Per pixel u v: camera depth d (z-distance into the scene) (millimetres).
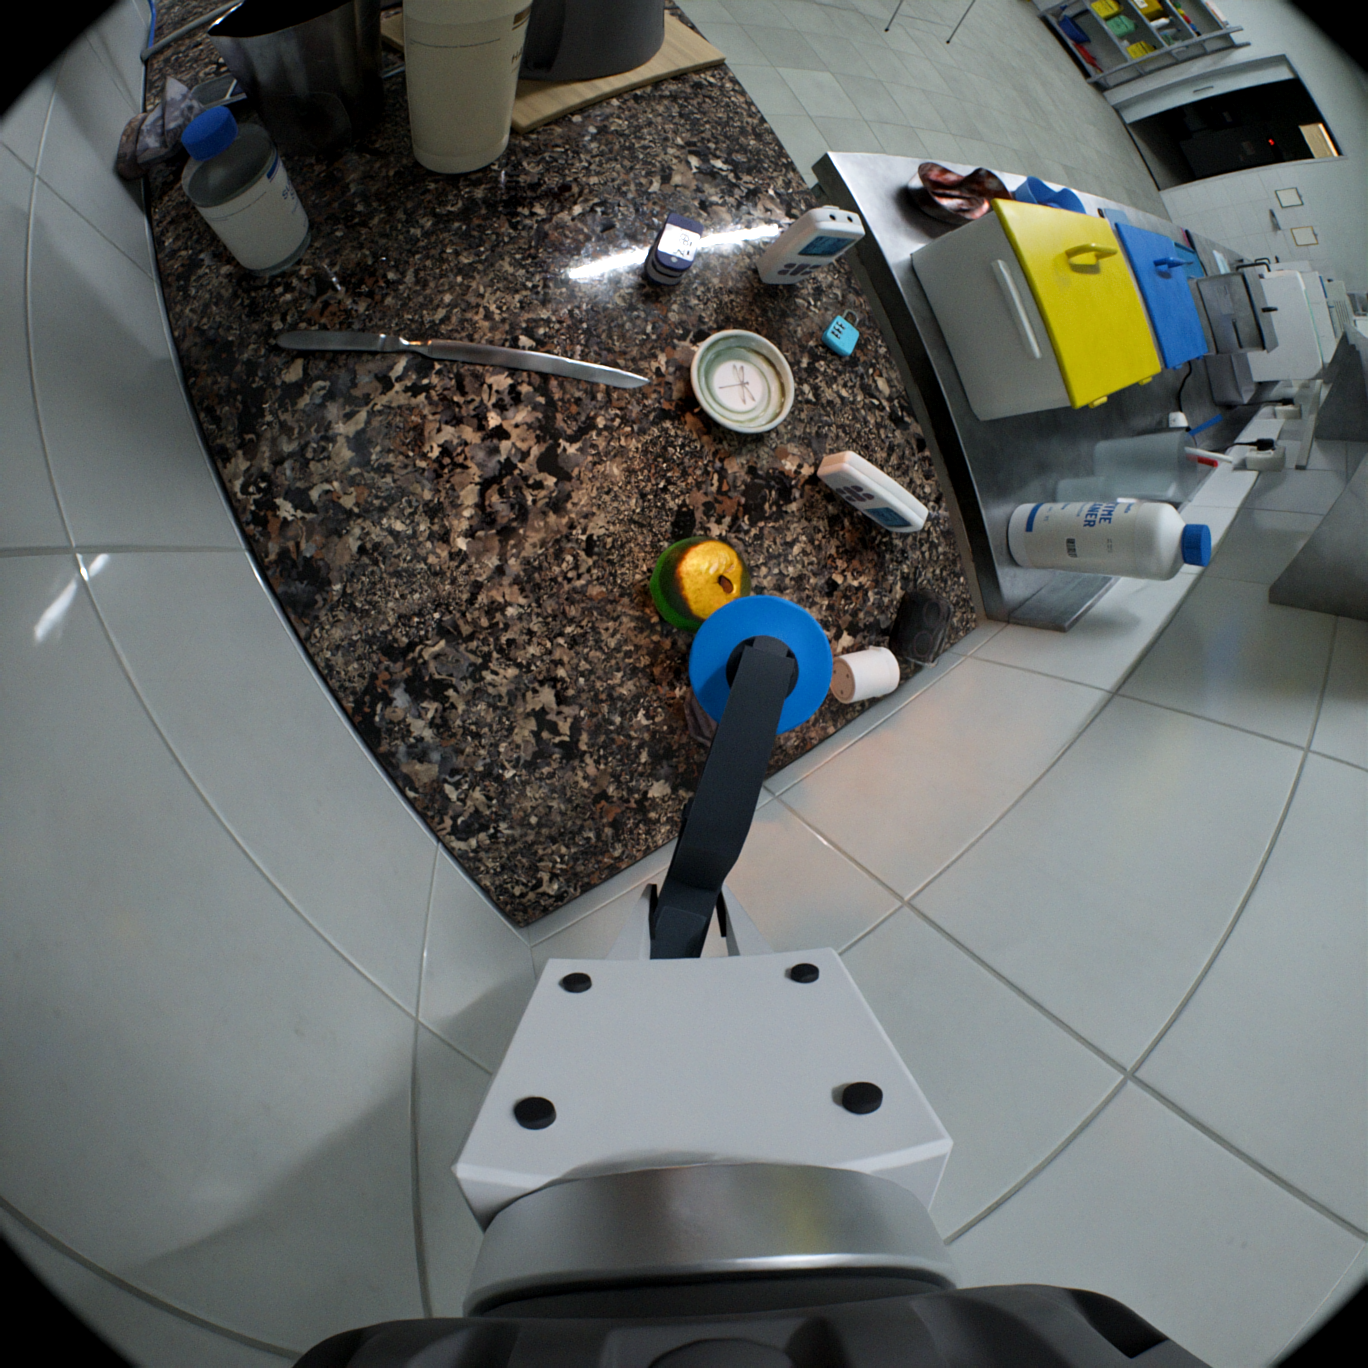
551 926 474
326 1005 165
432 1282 85
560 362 355
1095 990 210
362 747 367
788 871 420
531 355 345
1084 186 1693
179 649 184
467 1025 263
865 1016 80
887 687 487
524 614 394
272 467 291
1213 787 264
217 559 251
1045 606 578
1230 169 1940
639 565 419
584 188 318
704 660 182
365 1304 56
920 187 397
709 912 178
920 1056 233
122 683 133
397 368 312
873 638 524
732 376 402
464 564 368
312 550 319
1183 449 578
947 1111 196
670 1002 89
